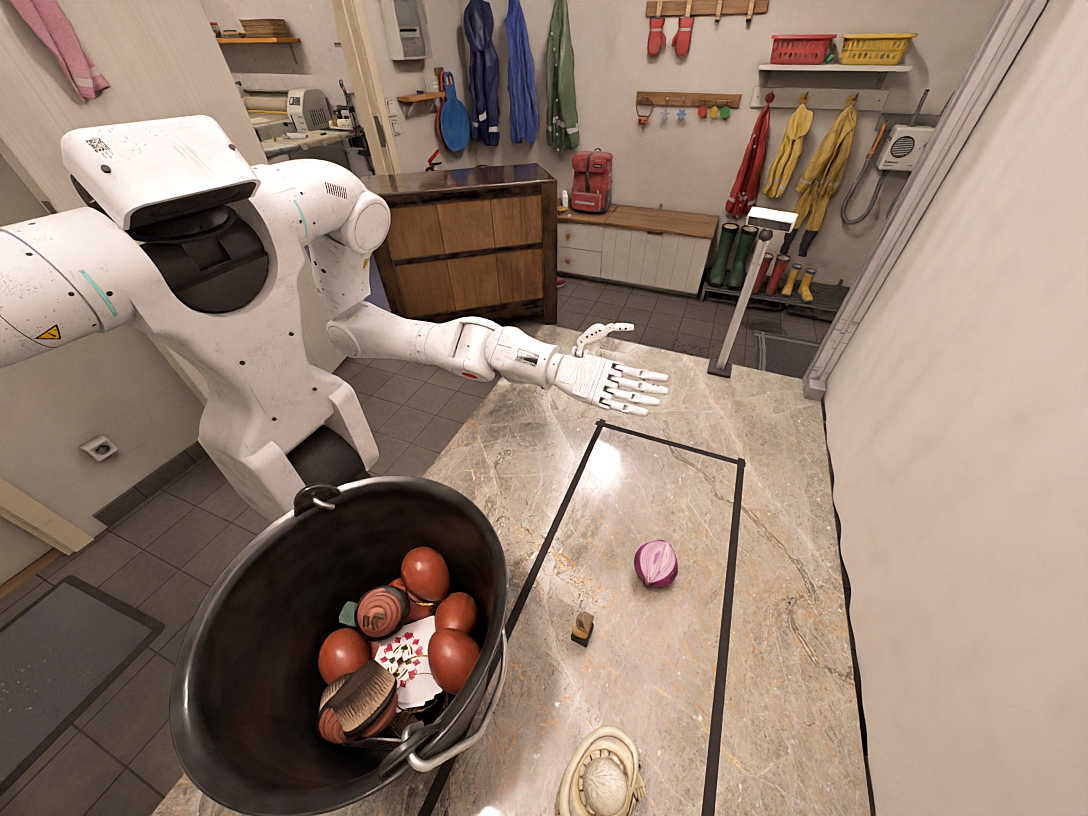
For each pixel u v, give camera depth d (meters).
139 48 1.212
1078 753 0.298
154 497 1.650
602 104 2.638
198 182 0.381
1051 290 0.432
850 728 0.533
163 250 0.428
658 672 0.582
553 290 2.456
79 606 1.328
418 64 2.400
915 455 0.585
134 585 1.384
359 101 2.207
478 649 0.489
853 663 1.194
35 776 1.026
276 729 0.418
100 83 1.104
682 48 2.276
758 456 0.879
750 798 0.485
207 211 0.437
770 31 2.151
